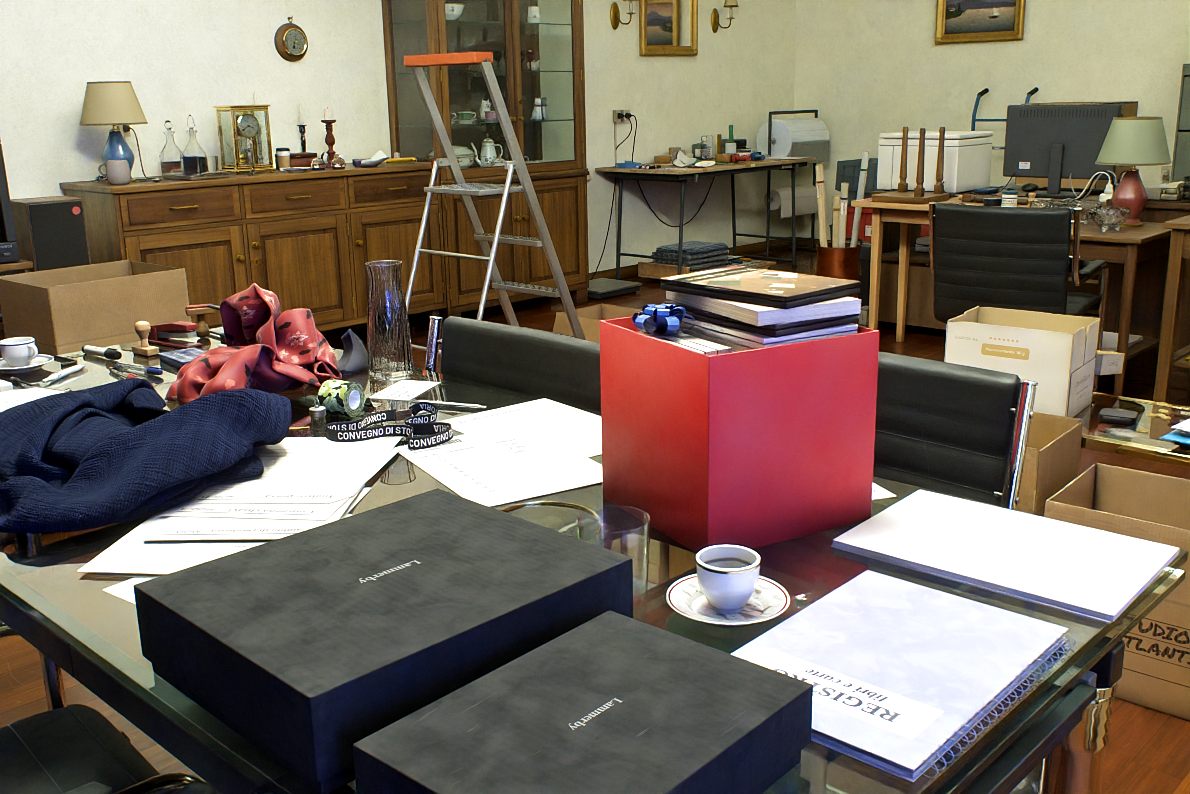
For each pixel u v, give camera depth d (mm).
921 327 6020
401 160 5856
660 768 744
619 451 1375
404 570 1013
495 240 4369
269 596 966
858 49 8401
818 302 1264
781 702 821
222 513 1379
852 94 8507
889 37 8214
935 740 866
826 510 1304
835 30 8499
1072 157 5218
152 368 2112
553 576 994
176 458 1393
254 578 1002
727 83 8235
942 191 5253
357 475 1510
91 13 4971
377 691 844
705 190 8252
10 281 4006
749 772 794
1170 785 2071
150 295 4105
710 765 754
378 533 1100
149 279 4093
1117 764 2138
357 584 985
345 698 824
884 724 889
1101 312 4252
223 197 5005
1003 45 7663
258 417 1525
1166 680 2289
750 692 836
